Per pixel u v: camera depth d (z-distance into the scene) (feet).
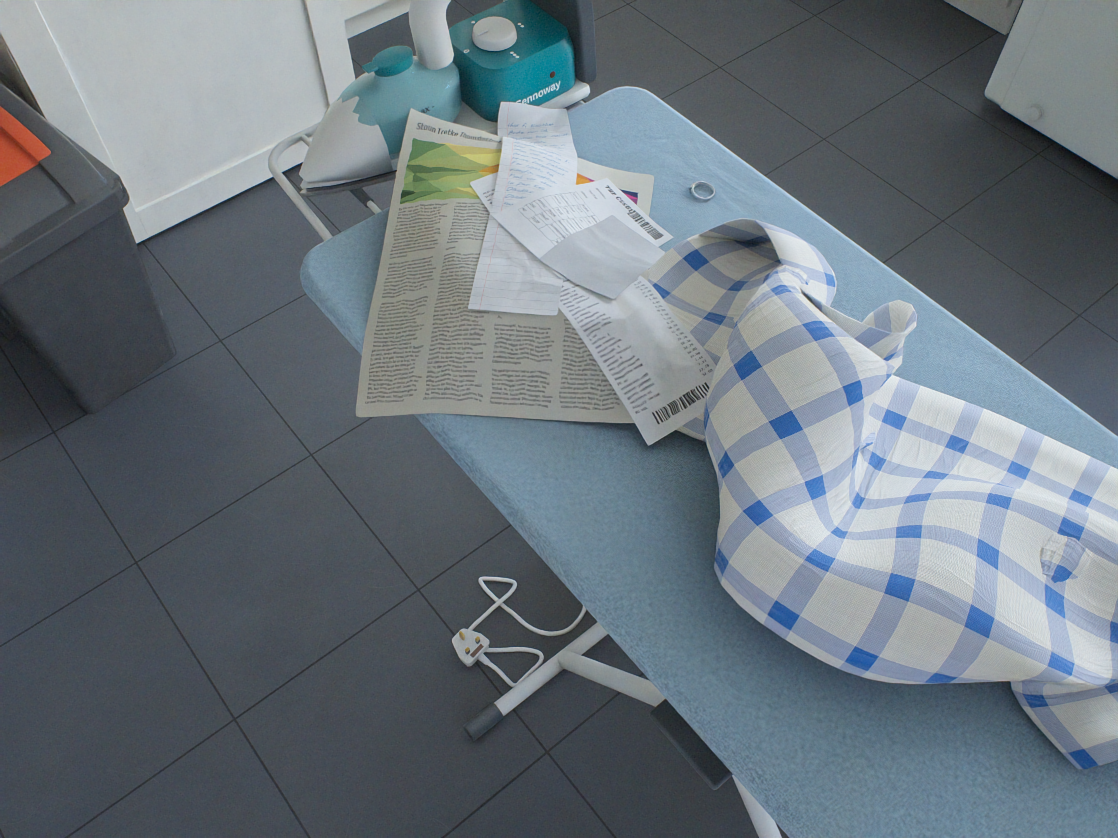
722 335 2.317
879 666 1.816
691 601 2.044
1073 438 2.273
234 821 4.717
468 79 2.841
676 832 4.691
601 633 5.173
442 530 5.602
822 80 7.894
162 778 4.829
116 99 6.054
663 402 2.253
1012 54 7.214
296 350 6.336
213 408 6.078
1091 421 2.302
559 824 4.711
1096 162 7.143
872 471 2.163
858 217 7.021
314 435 5.967
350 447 5.918
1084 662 1.803
